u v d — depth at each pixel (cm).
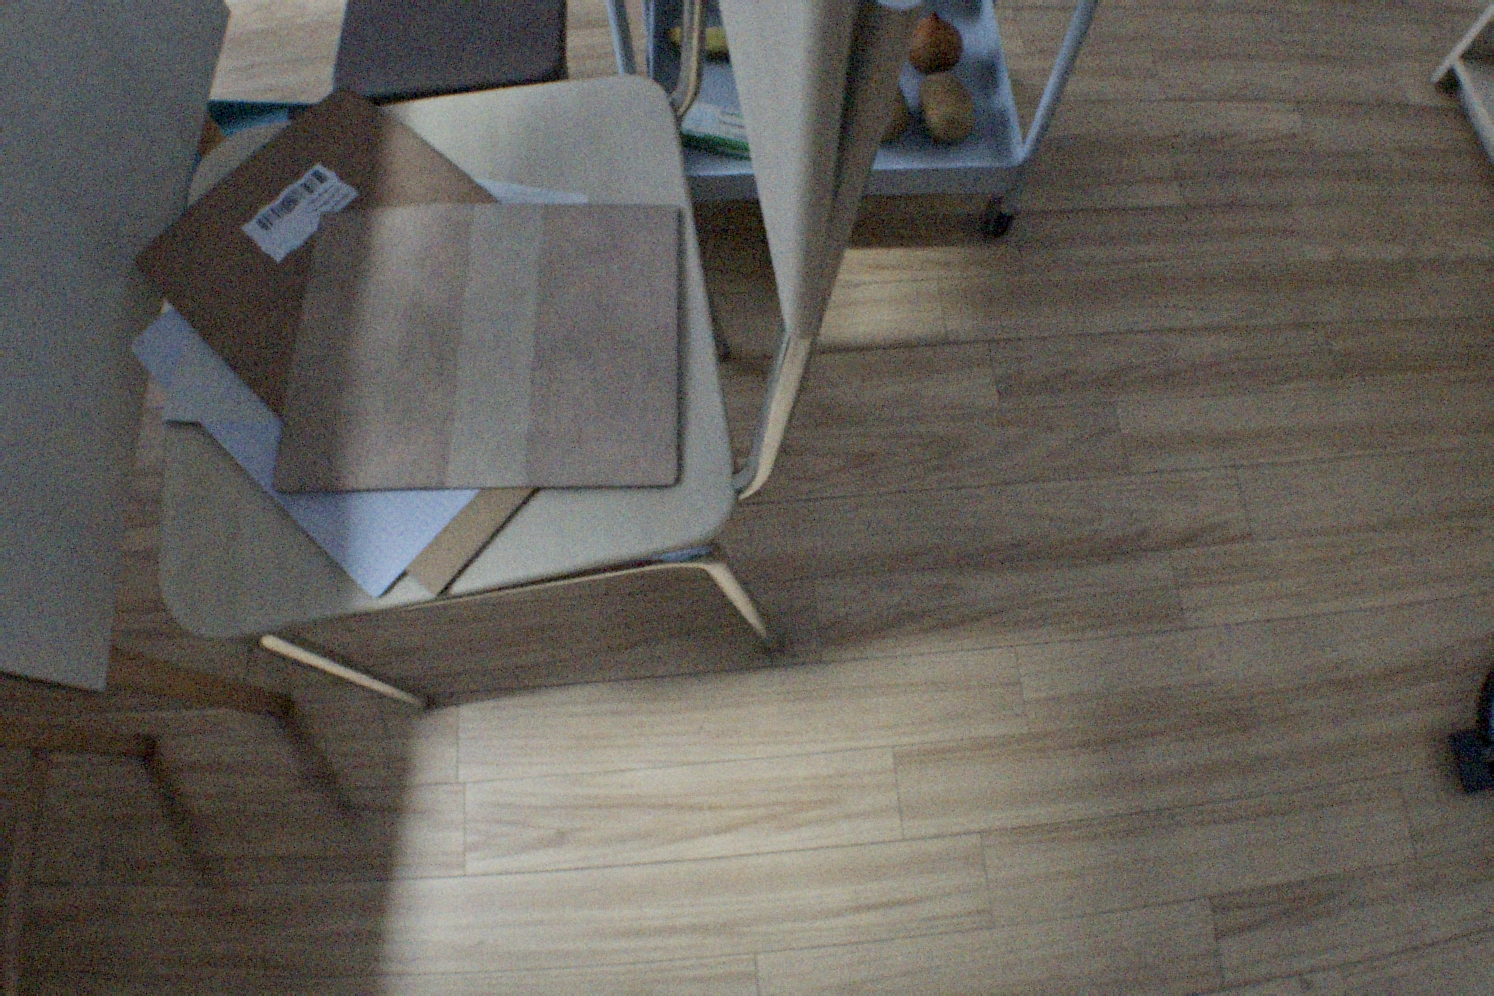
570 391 55.4
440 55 92.6
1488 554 100.8
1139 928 87.1
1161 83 123.7
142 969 83.6
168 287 57.9
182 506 53.4
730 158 103.0
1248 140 120.6
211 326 56.6
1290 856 89.4
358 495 53.4
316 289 57.2
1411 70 126.9
